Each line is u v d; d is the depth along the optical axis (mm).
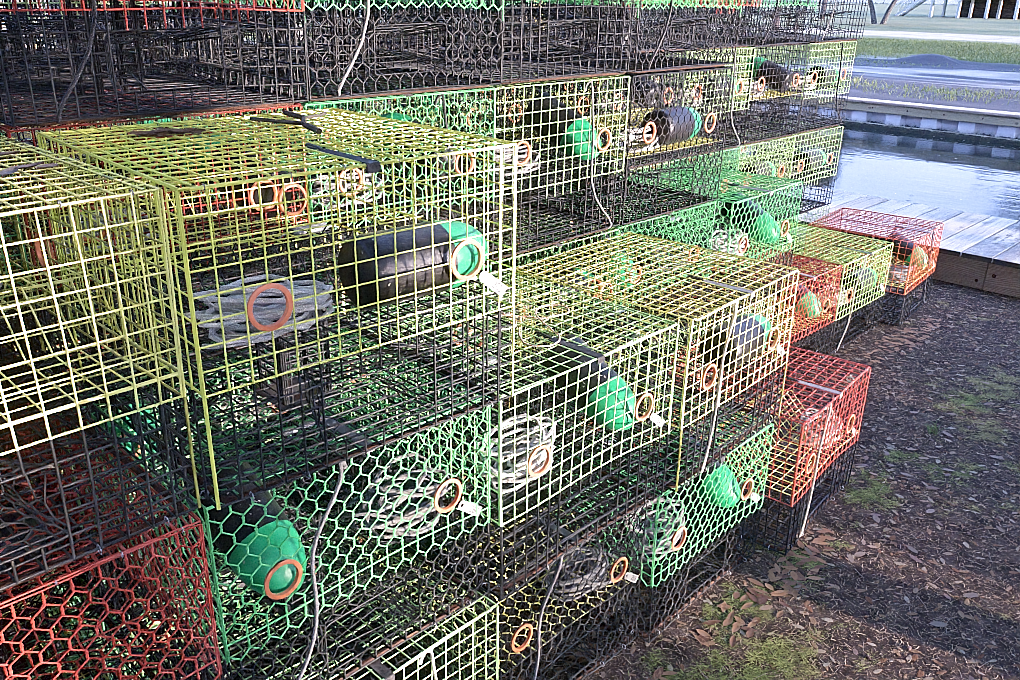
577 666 2437
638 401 2101
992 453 3617
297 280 1550
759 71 4521
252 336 1308
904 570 2868
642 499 2295
